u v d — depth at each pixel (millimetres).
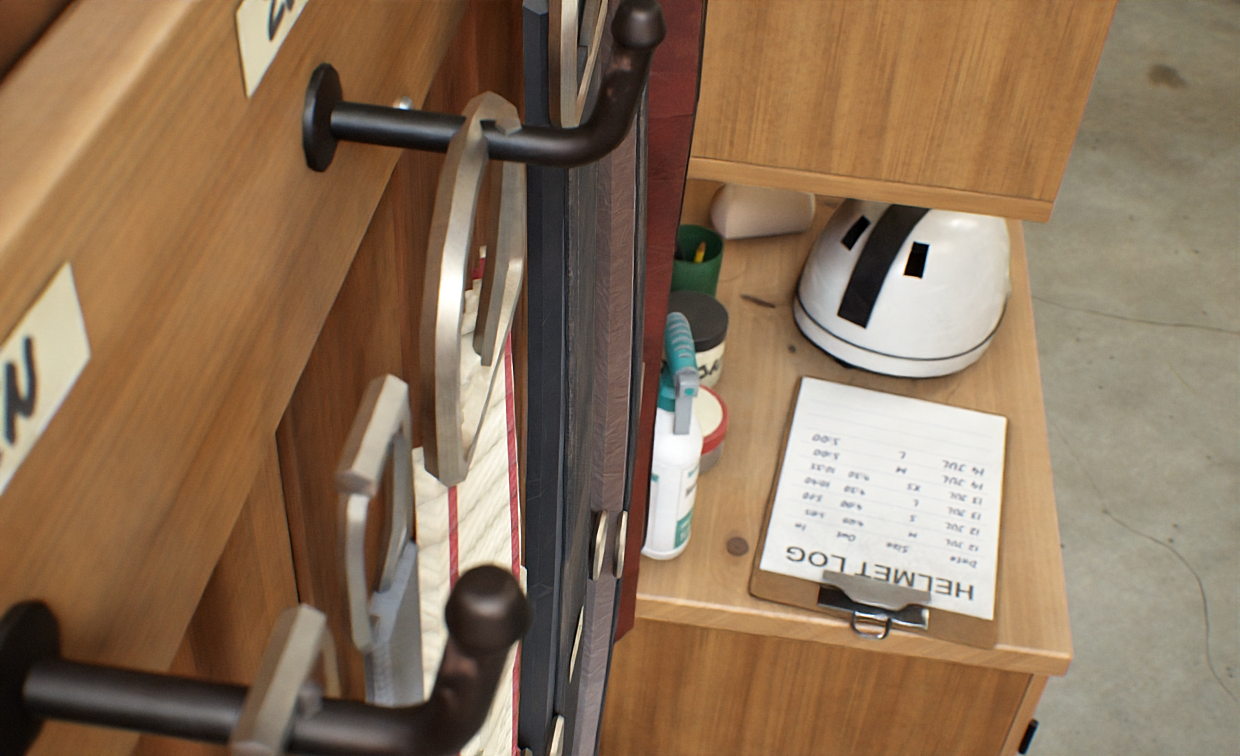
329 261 350
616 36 298
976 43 936
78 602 231
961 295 1524
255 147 286
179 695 206
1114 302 3119
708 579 1352
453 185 309
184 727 206
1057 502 2665
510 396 424
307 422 431
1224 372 2970
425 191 552
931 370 1557
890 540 1395
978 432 1515
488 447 394
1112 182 3464
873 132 989
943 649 1328
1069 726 2301
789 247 1742
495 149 320
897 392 1562
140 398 245
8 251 194
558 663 641
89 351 222
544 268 488
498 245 339
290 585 434
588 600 810
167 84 239
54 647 215
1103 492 2692
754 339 1612
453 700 193
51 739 228
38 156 206
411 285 549
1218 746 2291
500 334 376
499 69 677
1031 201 1010
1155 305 3120
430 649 367
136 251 235
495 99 335
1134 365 2968
